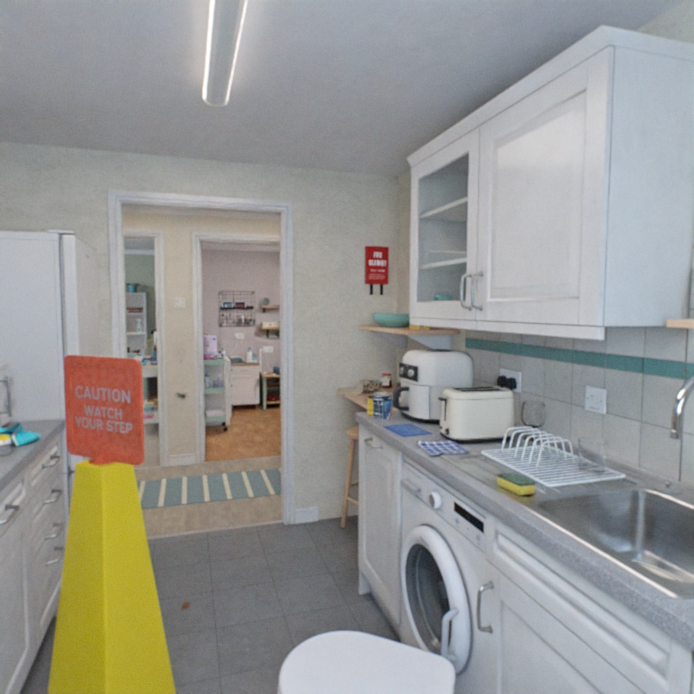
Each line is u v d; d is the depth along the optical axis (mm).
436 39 1644
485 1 1439
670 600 881
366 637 1526
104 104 2183
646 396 1567
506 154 1710
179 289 4421
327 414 3337
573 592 1086
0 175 2692
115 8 1479
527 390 2117
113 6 1469
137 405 1178
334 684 1332
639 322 1383
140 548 1266
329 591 2522
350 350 3353
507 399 1915
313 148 2779
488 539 1384
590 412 1786
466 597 1548
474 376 2507
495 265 1783
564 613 1106
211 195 3020
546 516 1225
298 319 3233
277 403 7420
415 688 1317
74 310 2260
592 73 1343
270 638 2163
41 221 2764
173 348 4441
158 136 2591
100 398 1228
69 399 1267
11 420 2216
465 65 1820
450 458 1696
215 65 1669
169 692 1321
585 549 1066
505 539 1321
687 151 1391
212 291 7059
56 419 2269
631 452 1624
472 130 1906
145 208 4277
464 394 1879
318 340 3282
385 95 2080
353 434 3095
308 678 1354
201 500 3693
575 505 1361
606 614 1002
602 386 1733
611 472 1501
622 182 1332
